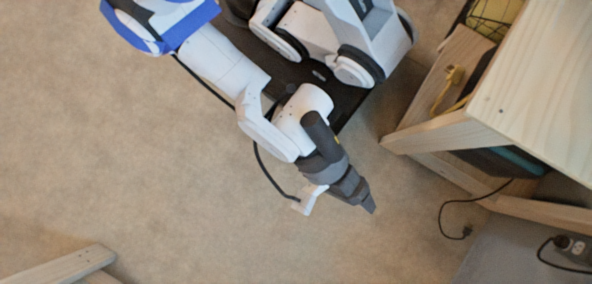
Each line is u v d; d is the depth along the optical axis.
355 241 1.412
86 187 1.431
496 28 1.255
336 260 1.408
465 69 1.191
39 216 1.427
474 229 1.410
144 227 1.421
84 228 1.423
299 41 1.104
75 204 1.428
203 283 1.408
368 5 0.805
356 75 0.863
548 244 1.042
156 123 1.442
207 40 0.517
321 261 1.409
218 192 1.426
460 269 1.389
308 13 1.093
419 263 1.405
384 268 1.405
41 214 1.427
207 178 1.429
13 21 1.469
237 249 1.414
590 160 0.577
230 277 1.408
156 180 1.431
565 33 0.588
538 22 0.589
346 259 1.408
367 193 0.668
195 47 0.515
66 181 1.433
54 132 1.444
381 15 0.800
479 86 0.586
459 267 1.403
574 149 0.578
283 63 1.279
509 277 1.115
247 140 1.436
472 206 1.415
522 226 1.192
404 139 1.083
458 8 1.457
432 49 1.449
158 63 1.455
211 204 1.424
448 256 1.406
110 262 1.388
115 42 1.461
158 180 1.430
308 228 1.416
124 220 1.423
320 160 0.585
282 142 0.535
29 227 1.425
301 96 0.564
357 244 1.411
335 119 1.224
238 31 1.286
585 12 0.589
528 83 0.584
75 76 1.455
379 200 1.419
